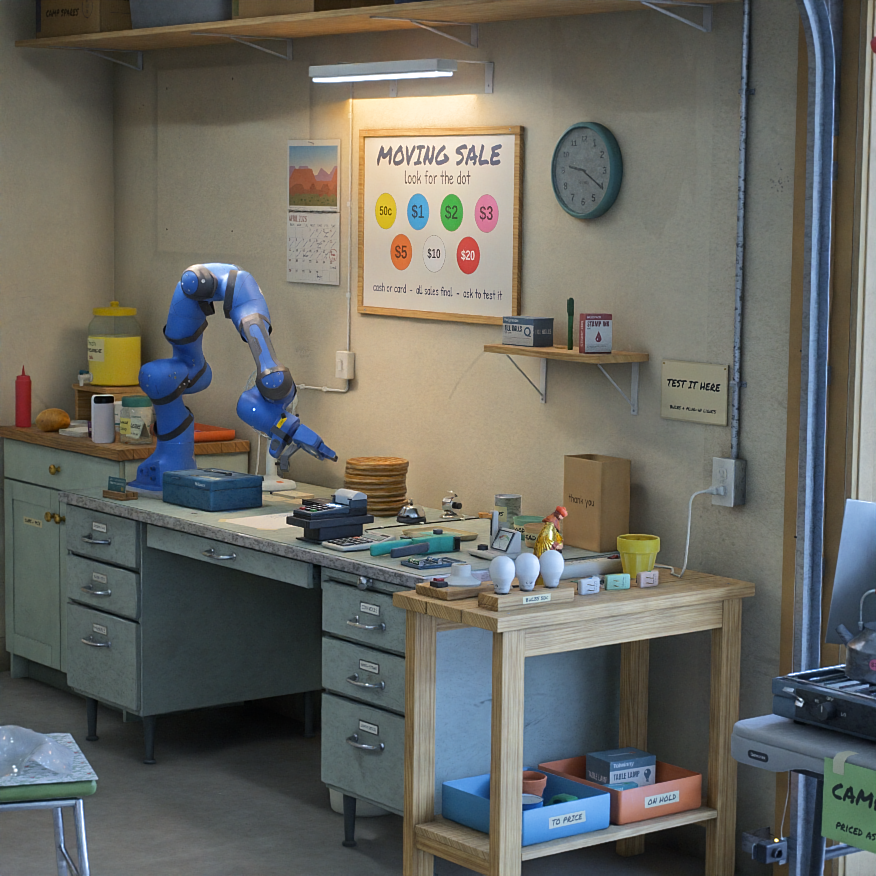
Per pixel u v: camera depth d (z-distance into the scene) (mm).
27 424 7449
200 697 6526
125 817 5923
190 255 7384
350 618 5525
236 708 7180
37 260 7609
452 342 6299
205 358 7346
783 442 5311
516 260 6030
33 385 7645
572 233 5868
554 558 5038
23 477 7383
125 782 6271
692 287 5525
